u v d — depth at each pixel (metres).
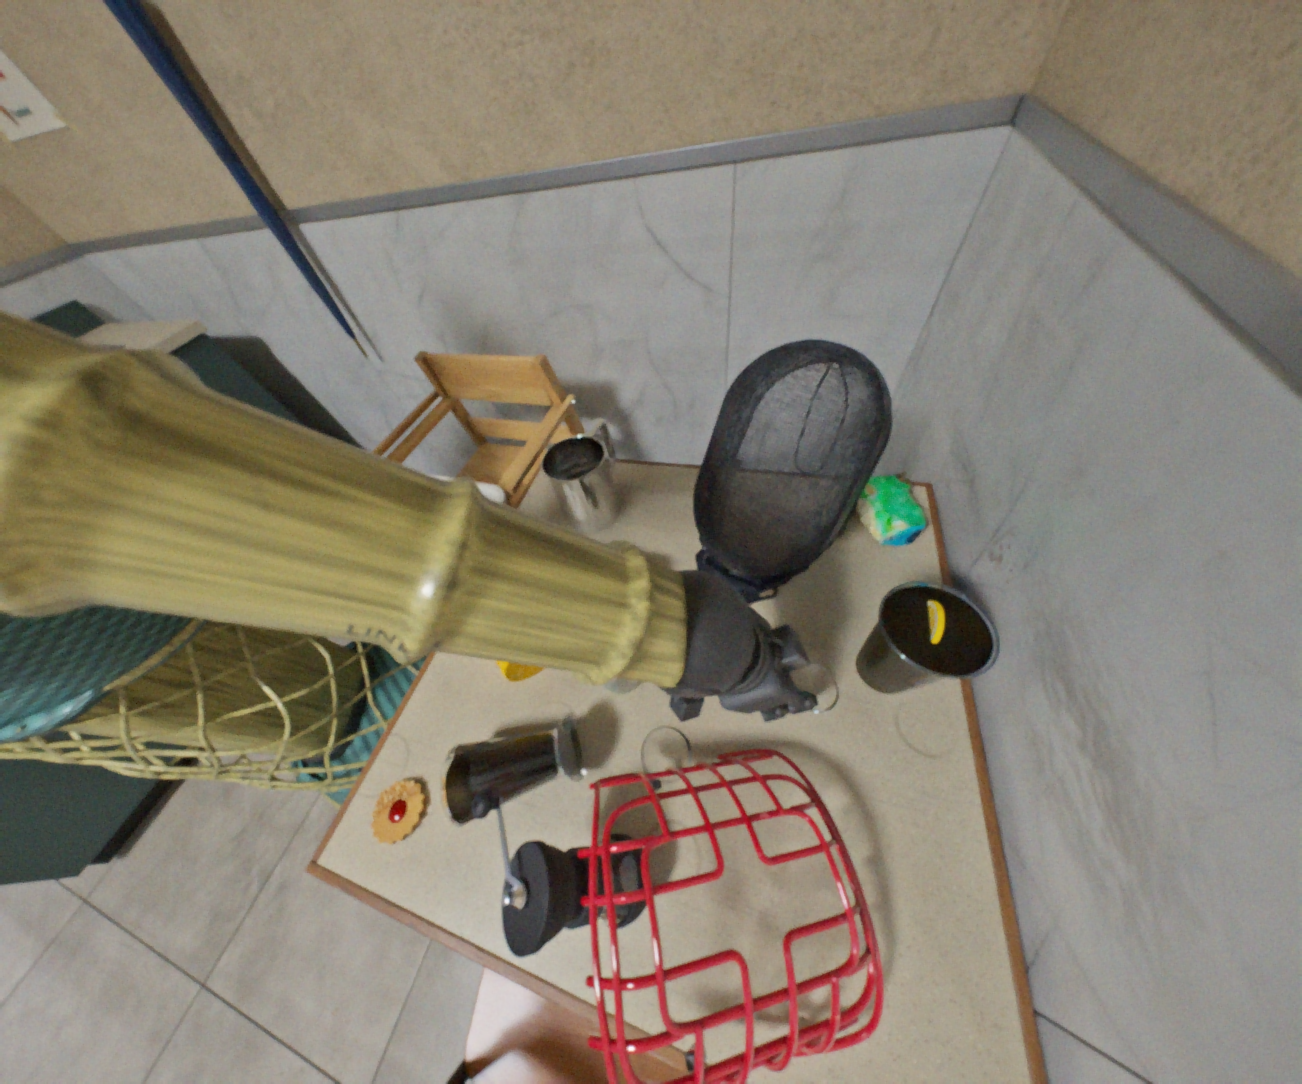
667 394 1.070
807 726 0.443
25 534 0.087
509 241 0.852
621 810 0.318
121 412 0.096
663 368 1.007
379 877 0.422
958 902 0.345
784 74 0.563
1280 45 0.245
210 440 0.107
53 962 1.048
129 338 1.132
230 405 0.118
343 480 0.125
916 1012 0.313
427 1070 0.831
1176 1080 0.223
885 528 0.536
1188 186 0.290
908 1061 0.300
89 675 0.494
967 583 0.500
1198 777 0.233
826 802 0.400
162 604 0.110
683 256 0.787
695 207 0.717
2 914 1.136
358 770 1.003
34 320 1.148
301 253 0.971
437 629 0.140
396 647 0.143
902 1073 0.297
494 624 0.153
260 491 0.110
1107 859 0.279
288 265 1.054
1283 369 0.221
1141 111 0.341
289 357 1.362
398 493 0.135
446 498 0.147
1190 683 0.244
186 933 1.039
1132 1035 0.248
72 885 1.152
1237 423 0.239
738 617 0.234
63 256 1.190
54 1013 0.984
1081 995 0.283
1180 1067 0.222
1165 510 0.273
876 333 0.808
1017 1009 0.306
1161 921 0.241
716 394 1.029
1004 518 0.446
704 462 0.467
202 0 0.664
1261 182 0.245
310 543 0.116
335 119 0.753
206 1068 0.885
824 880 0.366
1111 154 0.359
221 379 1.212
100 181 0.997
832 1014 0.267
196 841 1.169
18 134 0.949
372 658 1.185
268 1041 0.894
